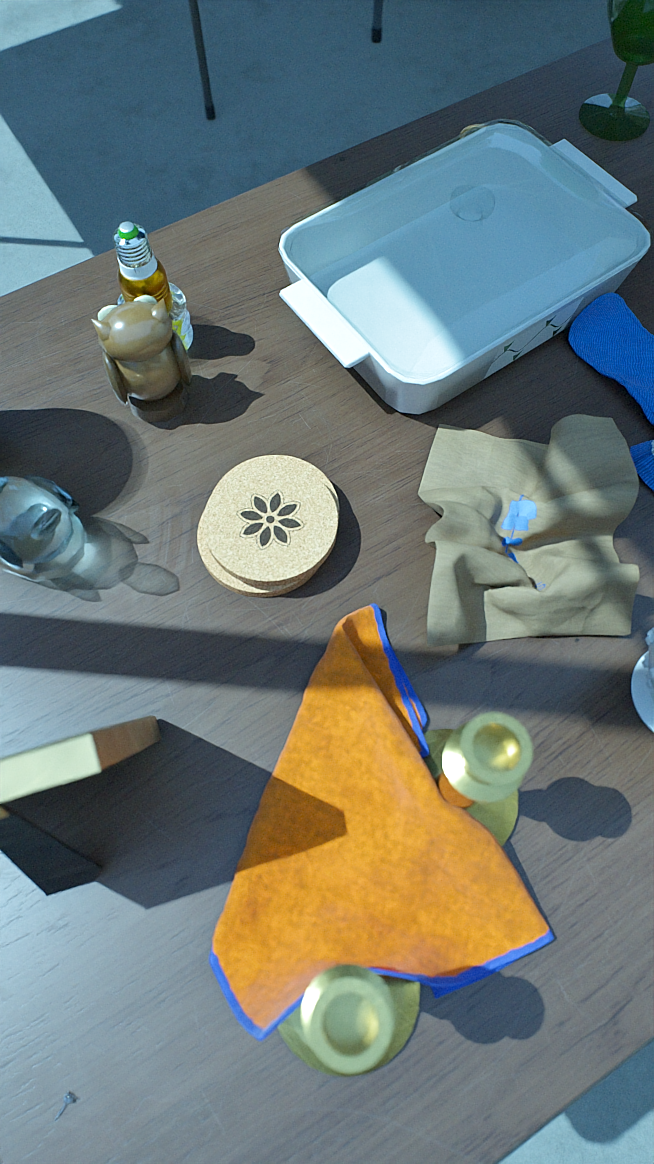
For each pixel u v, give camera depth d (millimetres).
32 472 607
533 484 595
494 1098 434
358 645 542
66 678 537
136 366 571
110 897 478
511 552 572
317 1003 314
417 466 607
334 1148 425
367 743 494
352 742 499
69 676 538
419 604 559
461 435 613
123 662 542
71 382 644
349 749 497
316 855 479
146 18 2066
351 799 484
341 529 584
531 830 493
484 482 597
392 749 479
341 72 1966
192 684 535
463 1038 446
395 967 435
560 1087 436
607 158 752
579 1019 449
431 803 460
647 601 558
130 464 610
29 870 441
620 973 459
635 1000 453
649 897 476
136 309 551
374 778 486
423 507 592
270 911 471
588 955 463
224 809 500
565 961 462
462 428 619
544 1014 451
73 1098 435
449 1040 446
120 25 2054
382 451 613
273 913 470
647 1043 446
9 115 1906
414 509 591
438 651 544
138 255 565
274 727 522
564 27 2037
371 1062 305
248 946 460
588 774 508
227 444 617
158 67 1980
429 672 537
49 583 567
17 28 2051
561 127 771
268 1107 433
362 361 609
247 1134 428
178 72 1971
